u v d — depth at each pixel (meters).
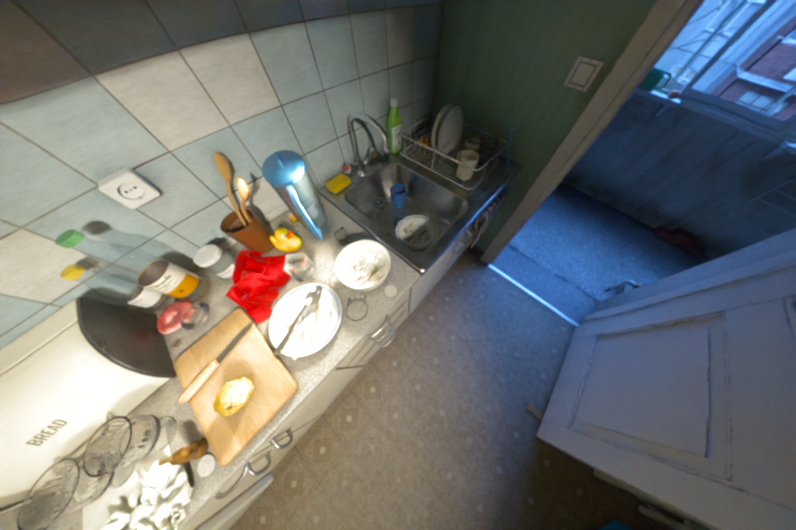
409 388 1.125
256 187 0.591
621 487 0.778
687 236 1.580
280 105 0.512
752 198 1.218
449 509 0.859
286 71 0.475
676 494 0.433
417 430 1.022
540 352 1.224
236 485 0.406
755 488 0.335
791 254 0.514
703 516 0.371
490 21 0.629
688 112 1.213
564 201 1.964
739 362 0.478
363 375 1.159
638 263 1.576
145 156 0.375
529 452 0.967
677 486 0.442
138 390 0.379
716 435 0.444
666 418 0.564
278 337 0.469
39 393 0.288
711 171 1.300
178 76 0.346
